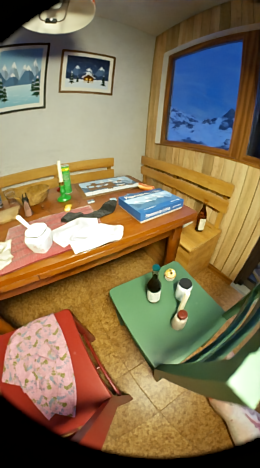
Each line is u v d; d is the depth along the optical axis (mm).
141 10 523
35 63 537
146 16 606
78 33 568
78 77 842
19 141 813
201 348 726
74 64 746
